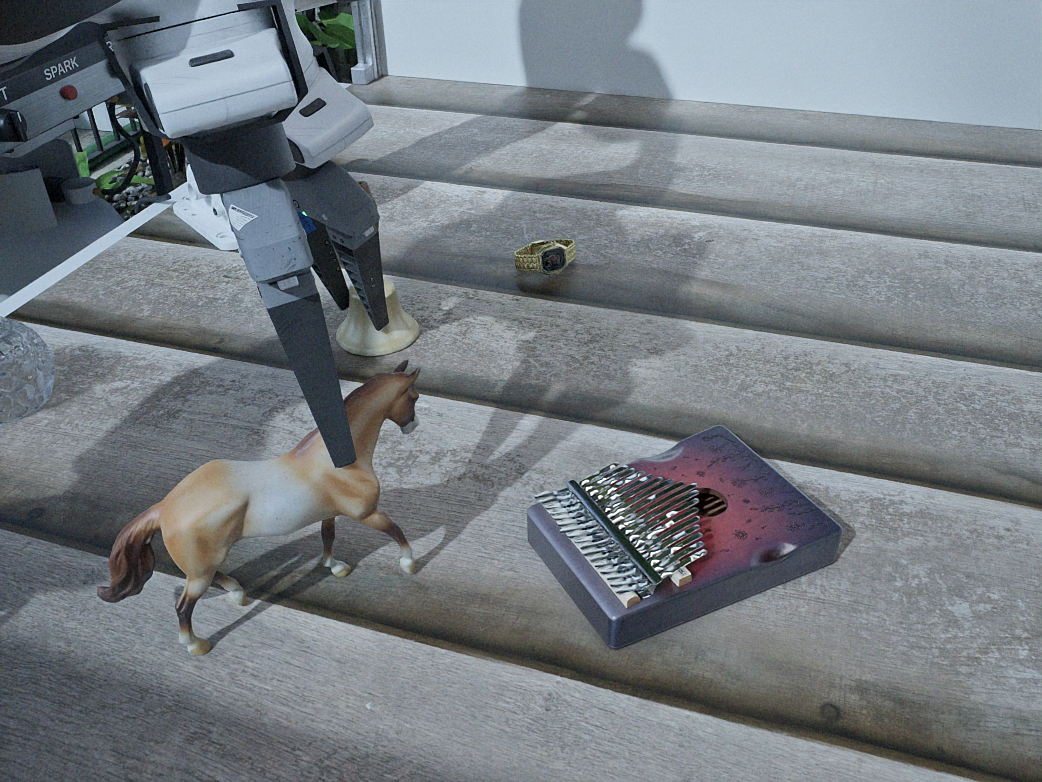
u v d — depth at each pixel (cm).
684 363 88.0
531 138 136.2
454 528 70.6
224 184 50.6
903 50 134.2
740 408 82.1
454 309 97.0
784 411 81.6
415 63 159.4
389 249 108.4
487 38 152.9
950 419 80.1
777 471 70.2
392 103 150.2
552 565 65.9
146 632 63.2
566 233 110.8
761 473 70.0
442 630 62.7
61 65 147.0
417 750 55.4
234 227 48.9
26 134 137.8
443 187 122.6
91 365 90.0
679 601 60.9
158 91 43.2
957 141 131.5
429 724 56.9
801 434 78.9
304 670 60.3
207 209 114.6
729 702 57.6
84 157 269.2
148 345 92.7
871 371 86.2
